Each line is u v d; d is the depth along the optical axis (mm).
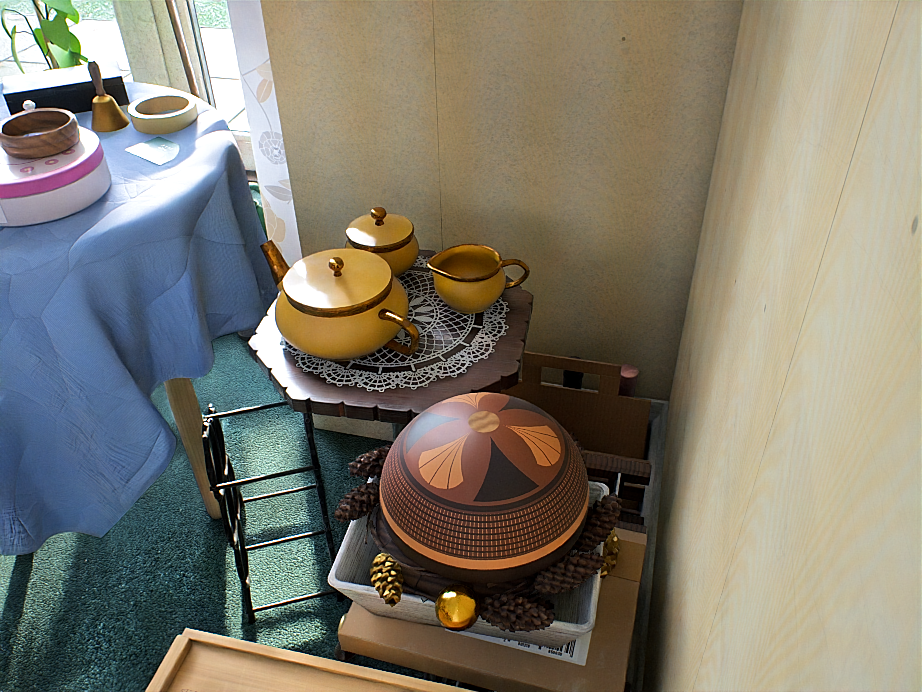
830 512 249
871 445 218
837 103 330
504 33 1085
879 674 186
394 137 1219
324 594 1308
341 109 1213
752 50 763
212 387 1733
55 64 1912
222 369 1779
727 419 540
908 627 173
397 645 774
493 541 656
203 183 1049
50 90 1204
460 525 657
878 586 196
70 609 1316
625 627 784
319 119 1232
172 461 1567
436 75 1144
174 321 1057
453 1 1076
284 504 1479
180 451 1588
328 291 939
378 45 1138
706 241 1022
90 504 1160
